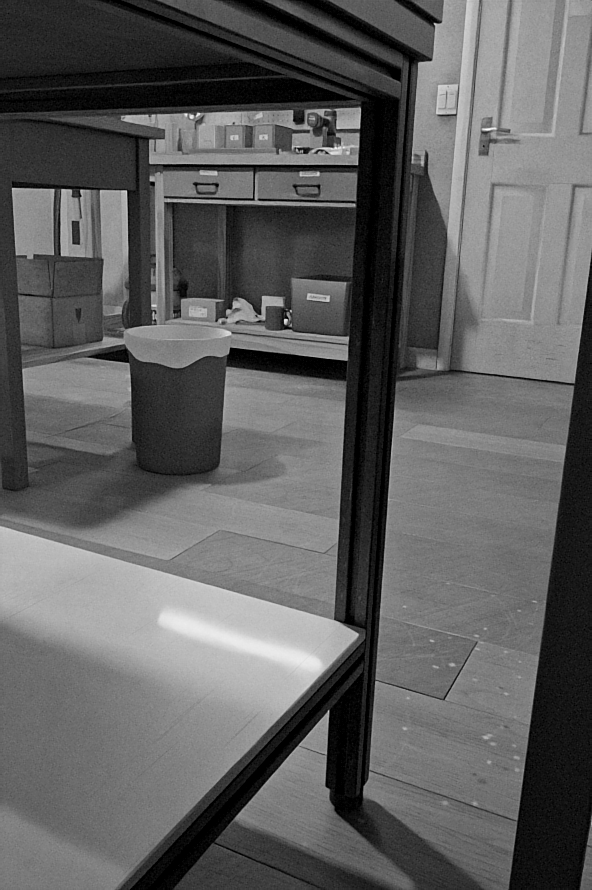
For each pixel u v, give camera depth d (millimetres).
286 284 3943
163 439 2027
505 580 1516
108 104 847
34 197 4600
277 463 2190
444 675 1188
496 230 3450
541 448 2435
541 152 3295
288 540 1667
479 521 1814
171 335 2185
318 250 3827
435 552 1634
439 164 3486
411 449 2374
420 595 1442
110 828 555
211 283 4132
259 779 666
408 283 3602
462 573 1539
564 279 3376
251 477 2064
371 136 721
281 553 1602
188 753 635
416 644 1273
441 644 1275
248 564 1546
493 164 3389
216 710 692
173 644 795
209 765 622
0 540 1030
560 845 482
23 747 635
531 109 3278
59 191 3559
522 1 3204
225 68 774
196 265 4148
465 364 3635
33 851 532
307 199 3142
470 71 3333
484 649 1265
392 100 705
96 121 1906
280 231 3893
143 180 2140
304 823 887
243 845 853
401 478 2099
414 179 3467
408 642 1278
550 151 3279
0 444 1880
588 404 417
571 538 437
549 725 467
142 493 1916
